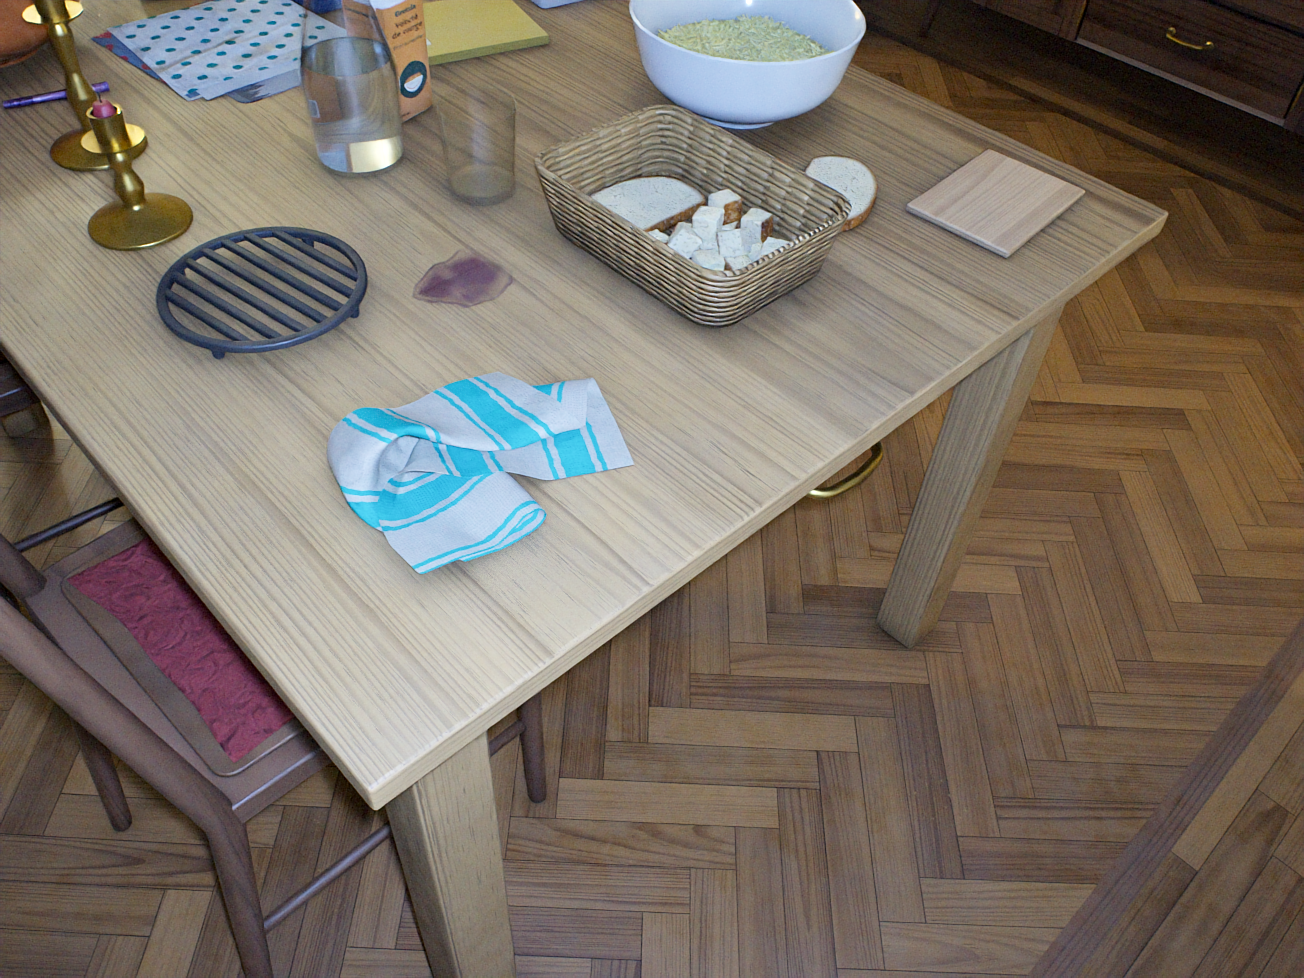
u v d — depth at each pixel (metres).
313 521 0.777
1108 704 1.589
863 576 1.737
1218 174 2.709
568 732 1.514
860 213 1.076
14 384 1.296
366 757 0.649
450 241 1.029
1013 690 1.599
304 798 1.425
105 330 0.913
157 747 0.815
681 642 1.630
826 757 1.506
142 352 0.896
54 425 1.885
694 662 1.606
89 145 0.952
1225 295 2.339
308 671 0.689
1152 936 1.350
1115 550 1.803
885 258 1.045
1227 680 1.629
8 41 1.167
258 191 1.074
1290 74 2.460
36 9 1.003
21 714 1.489
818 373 0.919
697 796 1.455
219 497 0.788
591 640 0.729
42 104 1.176
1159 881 1.401
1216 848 1.437
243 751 0.969
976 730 1.548
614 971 1.291
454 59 1.291
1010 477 1.912
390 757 0.650
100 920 1.300
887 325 0.971
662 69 1.135
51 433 1.871
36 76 1.220
